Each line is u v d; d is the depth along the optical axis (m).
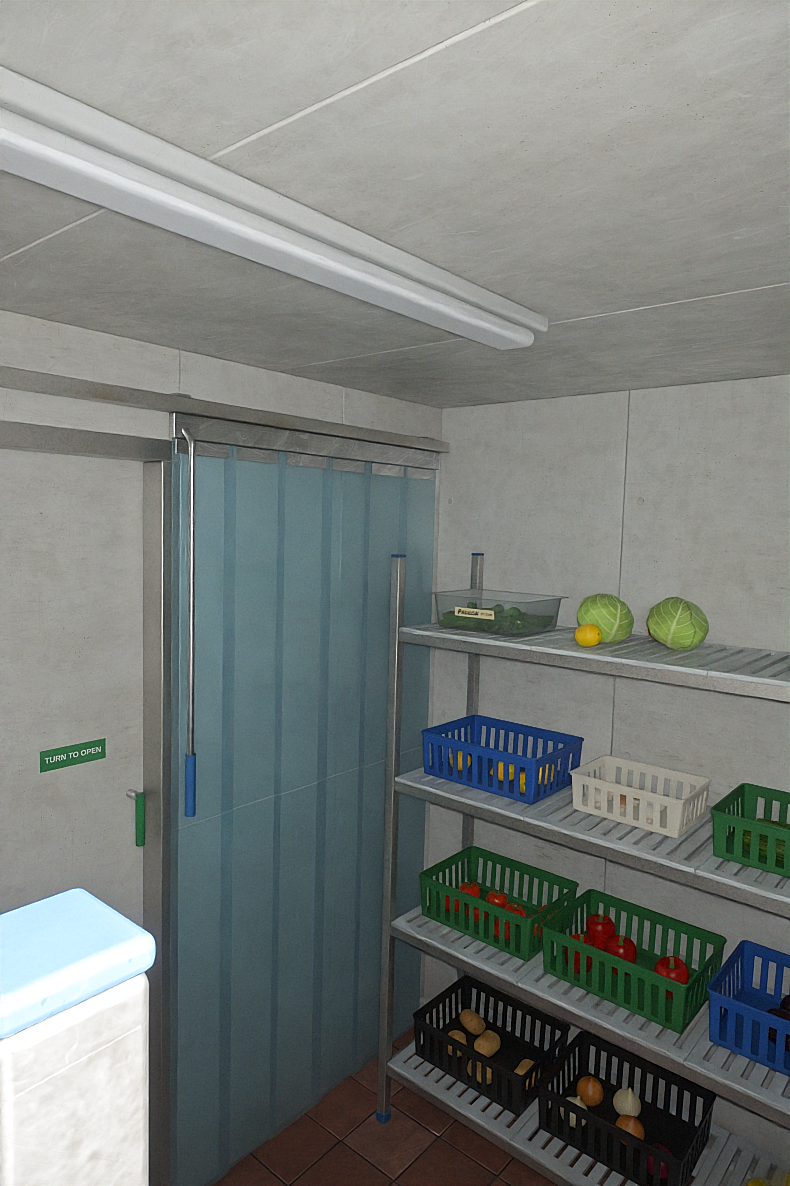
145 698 1.893
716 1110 2.110
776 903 1.545
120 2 0.602
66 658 1.753
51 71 0.698
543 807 1.992
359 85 0.709
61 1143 0.138
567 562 2.333
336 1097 2.391
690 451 2.078
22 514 1.654
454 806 2.068
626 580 2.213
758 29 0.614
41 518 1.686
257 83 0.708
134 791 1.886
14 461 1.633
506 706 2.500
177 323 1.580
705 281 1.229
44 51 0.668
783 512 1.934
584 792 2.121
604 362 1.838
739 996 1.914
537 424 2.380
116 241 1.122
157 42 0.651
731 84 0.690
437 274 1.184
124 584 1.852
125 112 0.765
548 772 2.046
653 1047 1.725
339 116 0.762
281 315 1.498
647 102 0.722
